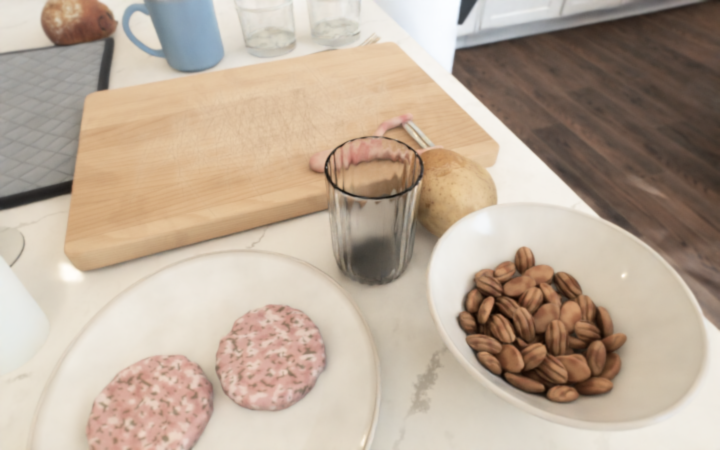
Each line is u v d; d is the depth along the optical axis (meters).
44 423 0.254
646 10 2.906
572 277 0.298
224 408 0.267
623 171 1.801
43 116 0.515
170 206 0.366
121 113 0.469
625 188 1.729
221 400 0.271
